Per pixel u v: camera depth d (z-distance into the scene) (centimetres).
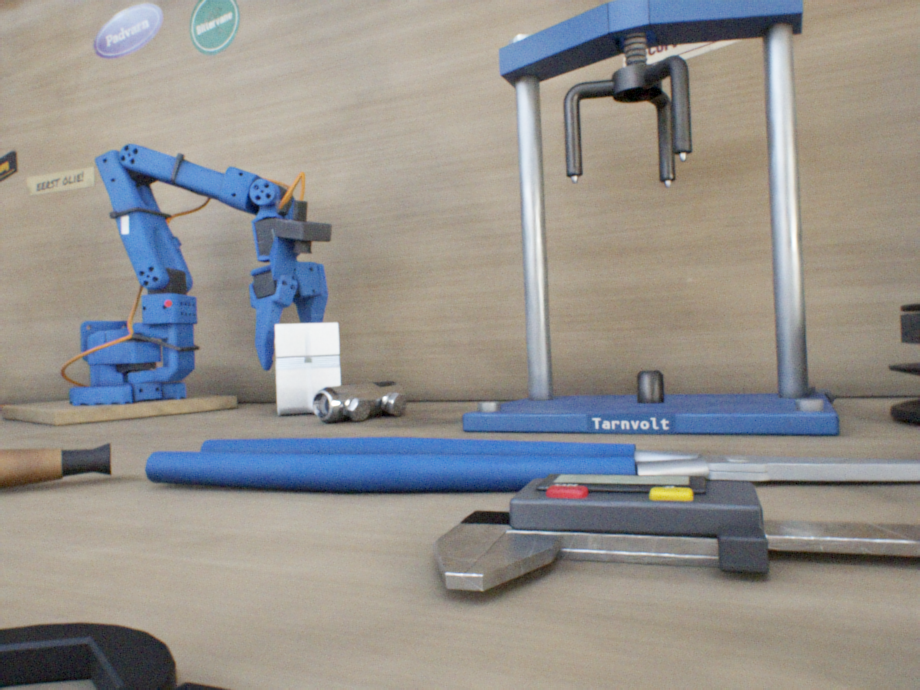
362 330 76.0
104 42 91.2
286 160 79.8
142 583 17.1
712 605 14.2
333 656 12.5
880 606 13.8
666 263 63.1
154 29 87.6
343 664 12.2
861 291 56.9
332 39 77.1
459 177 71.1
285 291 66.4
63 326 94.9
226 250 83.4
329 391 54.1
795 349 45.4
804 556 17.1
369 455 26.9
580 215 66.2
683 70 42.7
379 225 75.0
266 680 11.7
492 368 69.9
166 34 86.9
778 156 45.7
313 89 78.2
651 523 16.8
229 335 83.4
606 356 65.3
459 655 12.4
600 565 17.0
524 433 43.2
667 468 25.3
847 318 57.4
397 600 15.2
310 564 18.1
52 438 52.0
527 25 68.1
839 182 57.5
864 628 12.8
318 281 69.6
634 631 13.1
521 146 52.9
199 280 85.2
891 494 23.1
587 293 66.0
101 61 91.5
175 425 58.2
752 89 60.0
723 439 37.1
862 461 25.0
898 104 55.8
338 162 77.0
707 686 10.9
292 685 11.5
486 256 70.1
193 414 69.1
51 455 30.9
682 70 42.7
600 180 65.4
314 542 20.2
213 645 13.3
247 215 82.1
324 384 63.3
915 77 55.3
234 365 83.1
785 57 45.6
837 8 57.4
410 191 73.4
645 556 17.0
